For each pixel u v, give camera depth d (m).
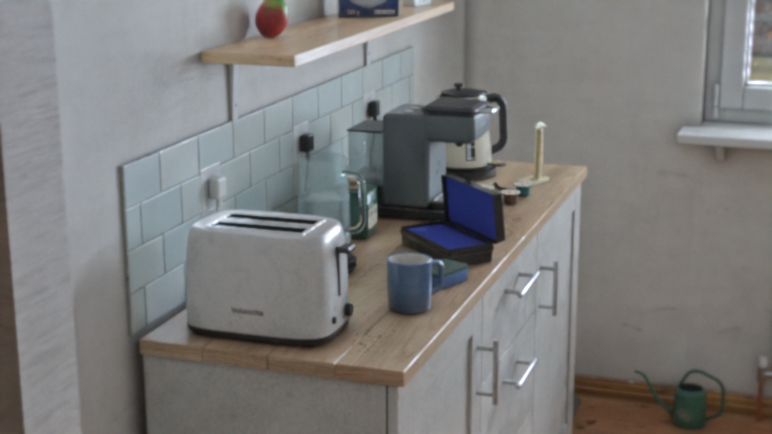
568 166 3.588
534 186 3.366
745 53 4.006
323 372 2.184
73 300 2.113
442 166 3.100
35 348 1.598
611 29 4.035
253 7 2.668
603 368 4.311
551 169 3.553
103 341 2.213
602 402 4.267
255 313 2.244
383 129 3.010
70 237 2.090
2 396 1.589
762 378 4.074
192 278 2.279
